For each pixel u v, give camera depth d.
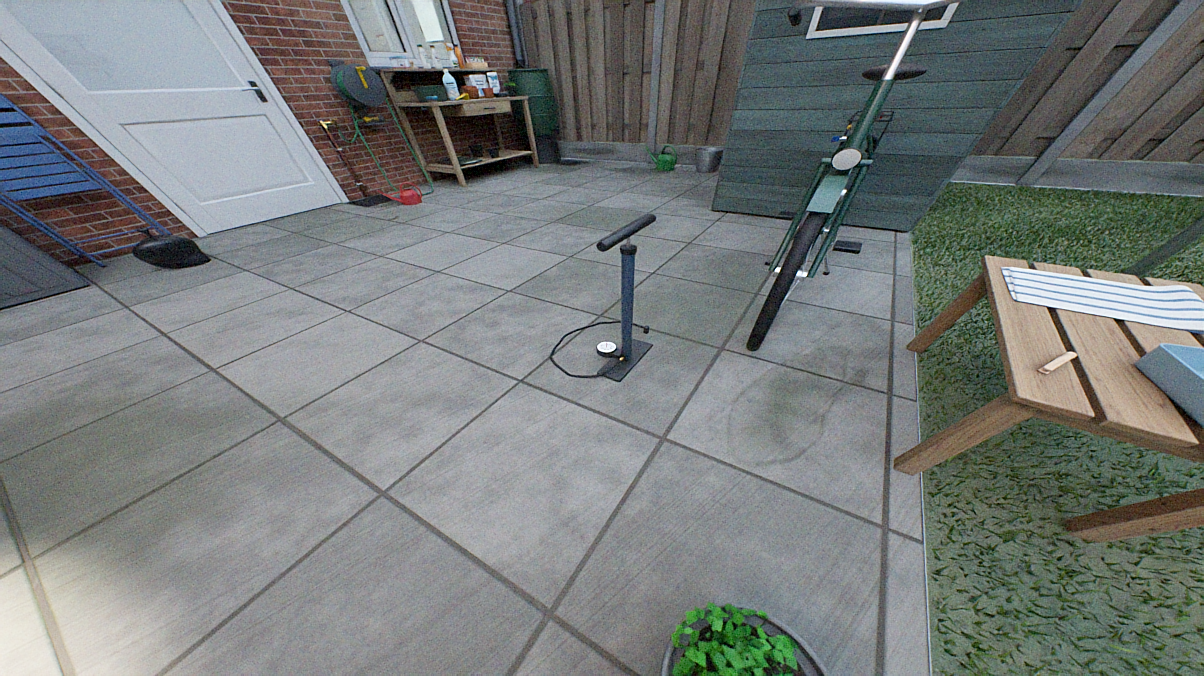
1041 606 0.629
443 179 3.884
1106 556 0.698
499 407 1.083
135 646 0.639
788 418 1.008
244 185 2.628
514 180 3.715
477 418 1.050
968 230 2.095
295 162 2.817
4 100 1.770
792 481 0.852
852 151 0.877
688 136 3.833
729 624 0.471
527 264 1.946
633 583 0.691
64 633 0.658
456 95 3.242
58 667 0.618
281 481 0.901
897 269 1.738
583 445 0.959
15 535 0.814
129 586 0.718
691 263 1.881
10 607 0.695
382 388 1.172
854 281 1.653
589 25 3.534
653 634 0.626
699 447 0.940
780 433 0.967
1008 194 2.676
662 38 3.301
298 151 2.797
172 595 0.702
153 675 0.605
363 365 1.274
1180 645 0.588
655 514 0.798
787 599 0.660
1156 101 2.316
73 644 0.644
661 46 3.341
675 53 3.337
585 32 3.574
